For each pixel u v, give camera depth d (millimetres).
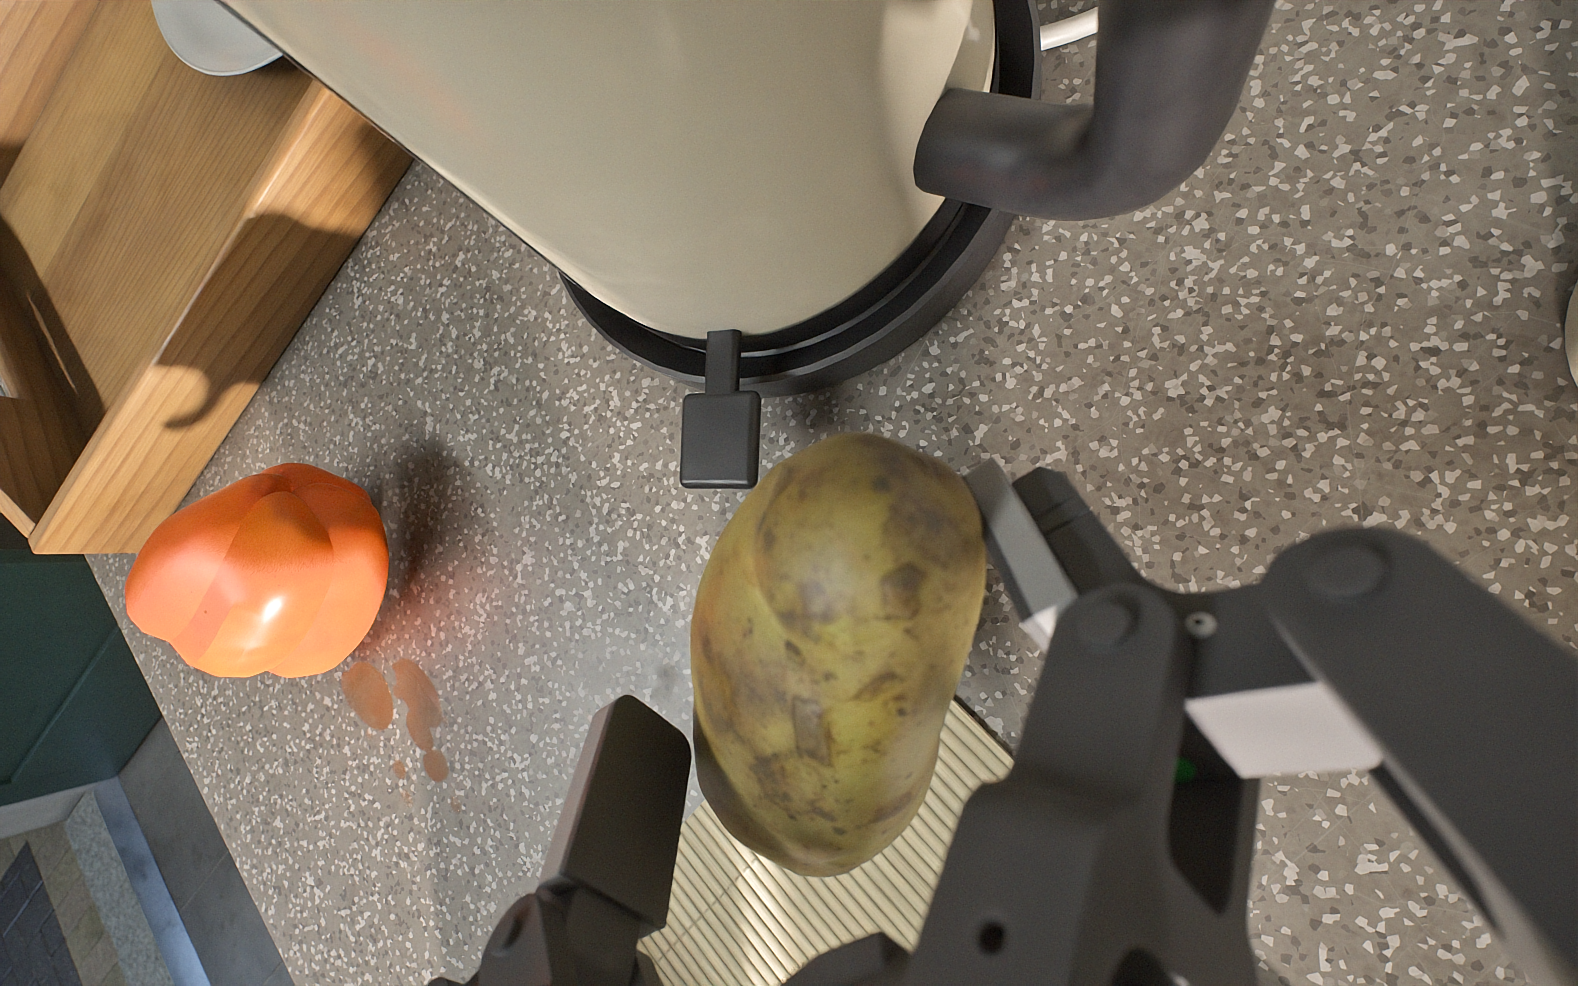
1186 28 82
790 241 157
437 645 280
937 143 152
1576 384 157
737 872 222
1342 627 50
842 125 135
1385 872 164
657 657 242
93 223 386
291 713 310
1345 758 59
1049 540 85
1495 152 165
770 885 217
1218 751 63
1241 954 59
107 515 329
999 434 204
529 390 272
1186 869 63
